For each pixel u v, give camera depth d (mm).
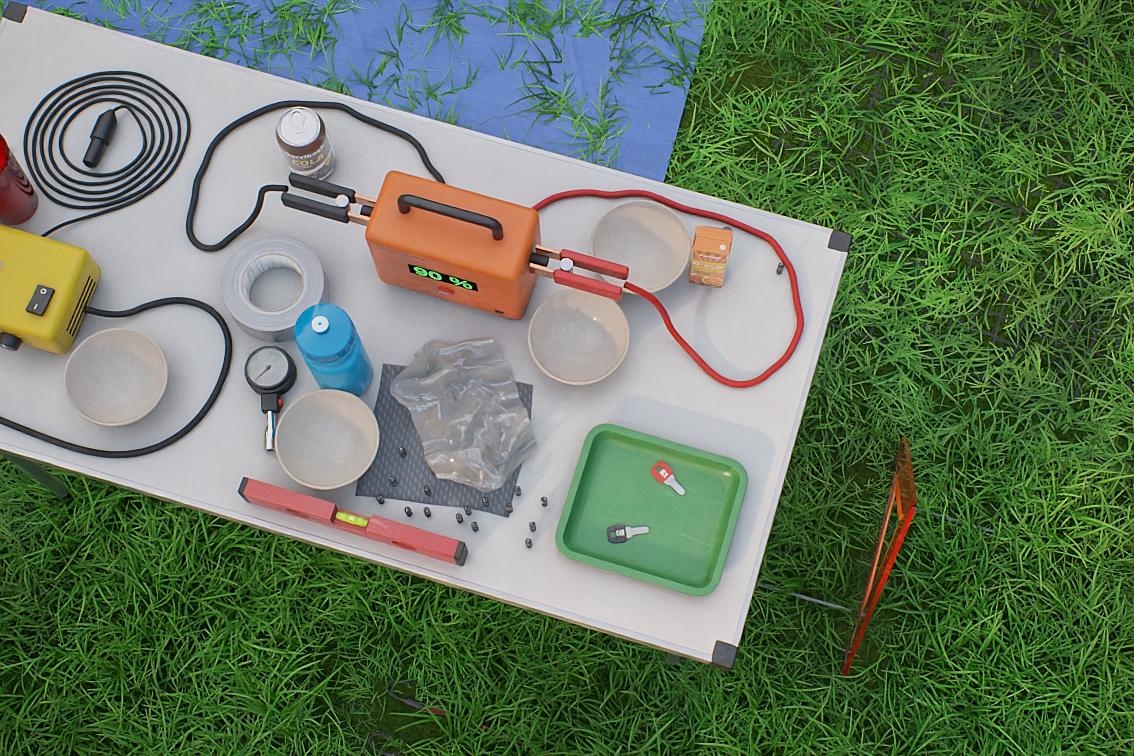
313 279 2155
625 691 2687
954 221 2968
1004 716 2694
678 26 3083
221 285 2153
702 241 2085
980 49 3059
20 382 2164
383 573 2756
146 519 2806
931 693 2717
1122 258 2946
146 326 2185
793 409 2143
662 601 2071
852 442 2836
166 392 2158
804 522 2796
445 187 2056
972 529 2797
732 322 2179
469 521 2104
